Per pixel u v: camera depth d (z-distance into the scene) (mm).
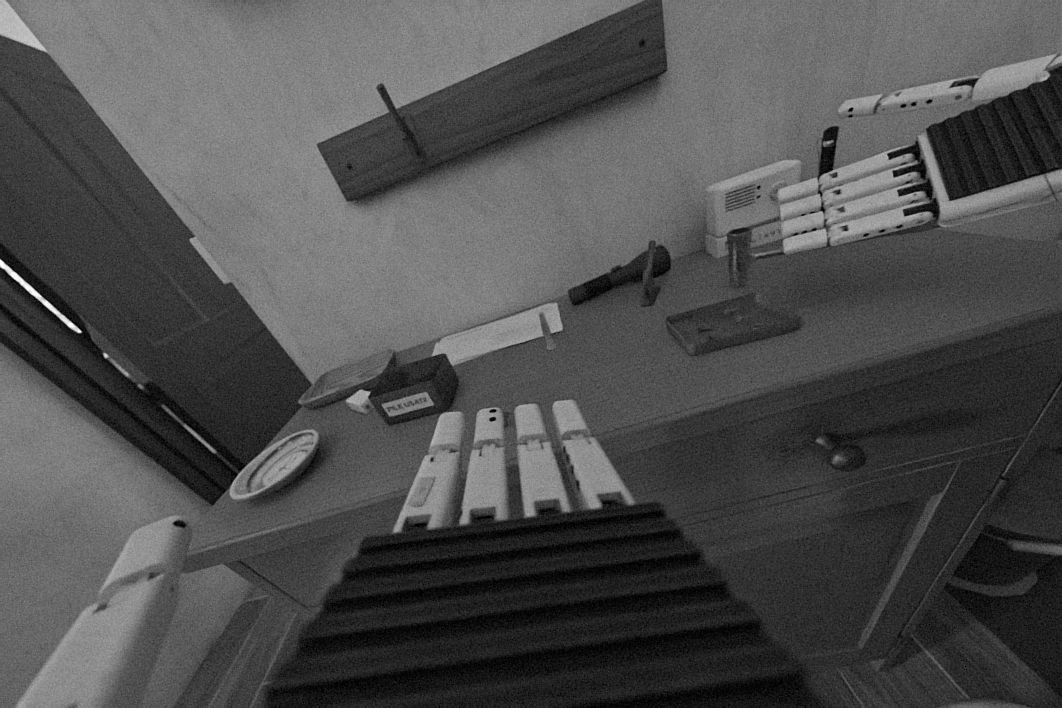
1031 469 612
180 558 100
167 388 1187
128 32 384
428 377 427
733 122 457
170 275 1376
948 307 259
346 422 433
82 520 953
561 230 521
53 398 969
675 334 339
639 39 395
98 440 1033
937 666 621
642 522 70
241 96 416
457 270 540
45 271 979
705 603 51
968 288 269
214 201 476
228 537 313
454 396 397
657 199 504
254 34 390
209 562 322
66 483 945
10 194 974
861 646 569
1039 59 223
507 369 410
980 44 426
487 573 60
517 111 424
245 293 546
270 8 380
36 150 1081
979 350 239
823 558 414
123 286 1179
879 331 262
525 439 141
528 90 414
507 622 51
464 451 305
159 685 1009
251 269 526
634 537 67
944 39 422
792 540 389
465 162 468
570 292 499
